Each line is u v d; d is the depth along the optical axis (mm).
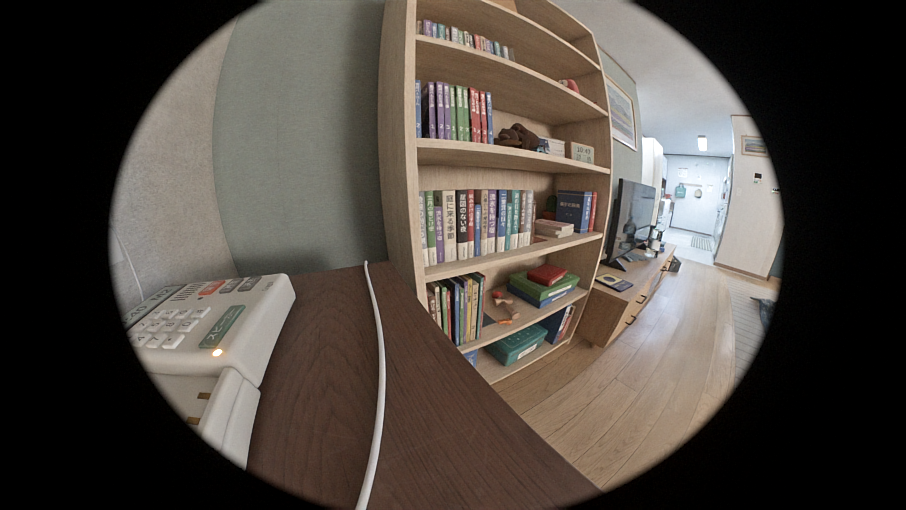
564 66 527
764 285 766
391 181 440
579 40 478
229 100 304
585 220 712
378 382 110
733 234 1255
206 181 329
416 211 359
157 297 96
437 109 370
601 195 699
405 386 108
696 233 3272
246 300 128
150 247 155
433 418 84
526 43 423
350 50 400
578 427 449
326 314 186
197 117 237
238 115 338
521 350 771
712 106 922
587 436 398
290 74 359
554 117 679
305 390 93
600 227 731
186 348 60
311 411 78
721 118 1026
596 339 800
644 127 2344
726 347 485
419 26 293
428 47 278
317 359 124
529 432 70
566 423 482
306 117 435
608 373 676
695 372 465
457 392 104
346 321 178
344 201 564
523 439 66
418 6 268
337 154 513
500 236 524
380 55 423
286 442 52
